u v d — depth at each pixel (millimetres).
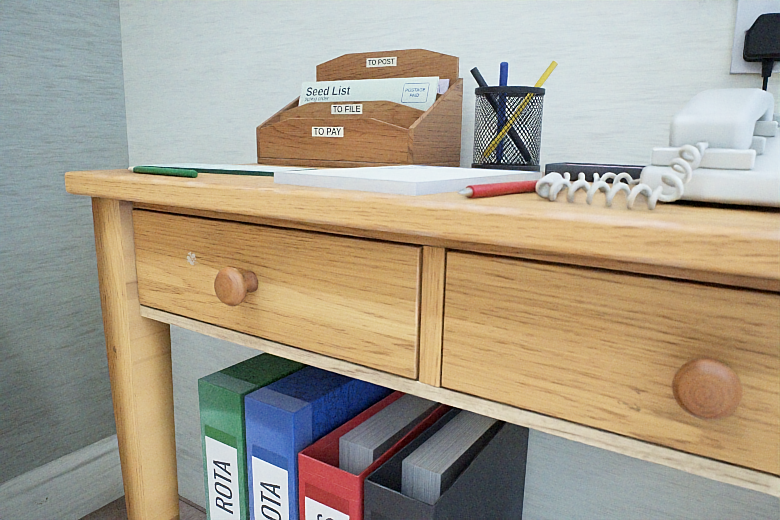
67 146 1152
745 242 284
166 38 1137
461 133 832
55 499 1205
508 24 768
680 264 303
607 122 722
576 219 328
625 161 718
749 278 314
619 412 364
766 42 590
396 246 435
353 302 466
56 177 1142
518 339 393
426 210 380
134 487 686
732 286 325
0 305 1084
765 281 310
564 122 751
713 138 367
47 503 1191
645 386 353
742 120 356
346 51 914
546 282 376
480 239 363
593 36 713
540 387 390
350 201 412
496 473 671
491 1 775
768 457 322
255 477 655
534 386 393
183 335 1267
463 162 838
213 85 1087
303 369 719
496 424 713
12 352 1113
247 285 517
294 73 978
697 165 347
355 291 463
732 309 320
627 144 714
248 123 1055
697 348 333
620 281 350
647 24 678
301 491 614
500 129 661
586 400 375
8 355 1107
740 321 318
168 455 695
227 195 480
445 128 745
